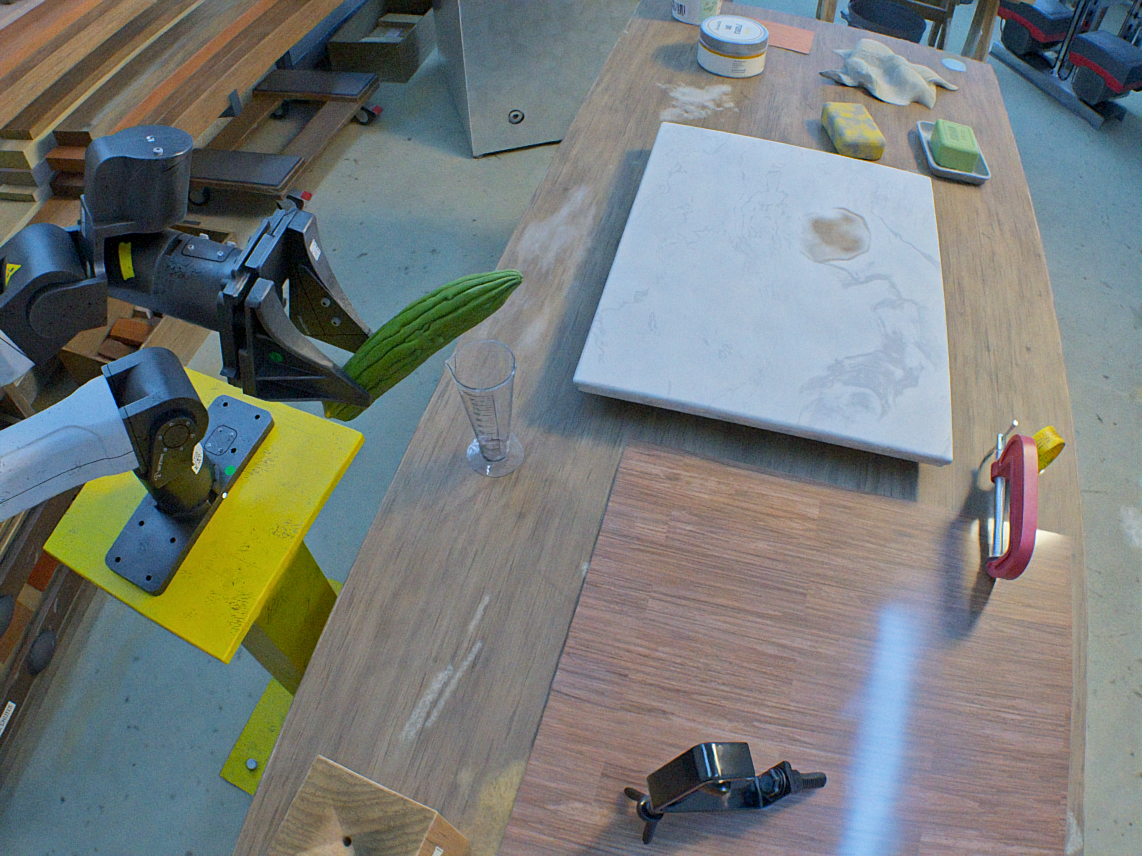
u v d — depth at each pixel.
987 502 0.678
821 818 0.520
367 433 1.655
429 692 0.587
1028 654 0.586
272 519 0.645
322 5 1.885
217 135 2.157
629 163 0.972
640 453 0.712
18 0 1.215
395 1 2.709
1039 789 0.515
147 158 0.415
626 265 0.799
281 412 0.711
